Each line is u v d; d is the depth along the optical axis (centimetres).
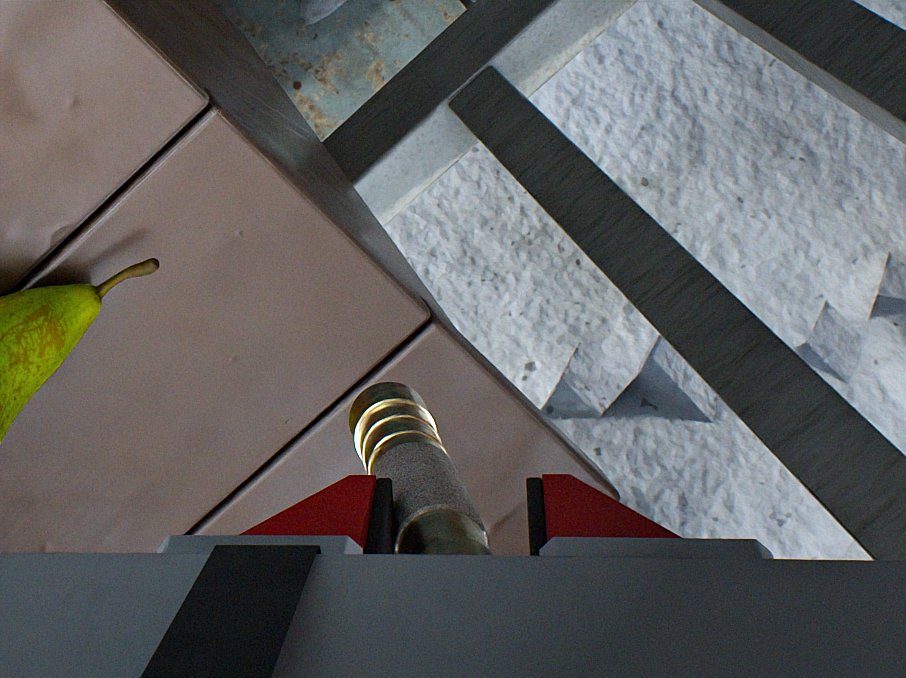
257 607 15.7
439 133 94.9
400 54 110.0
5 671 15.6
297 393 56.9
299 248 54.5
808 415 64.3
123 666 15.5
